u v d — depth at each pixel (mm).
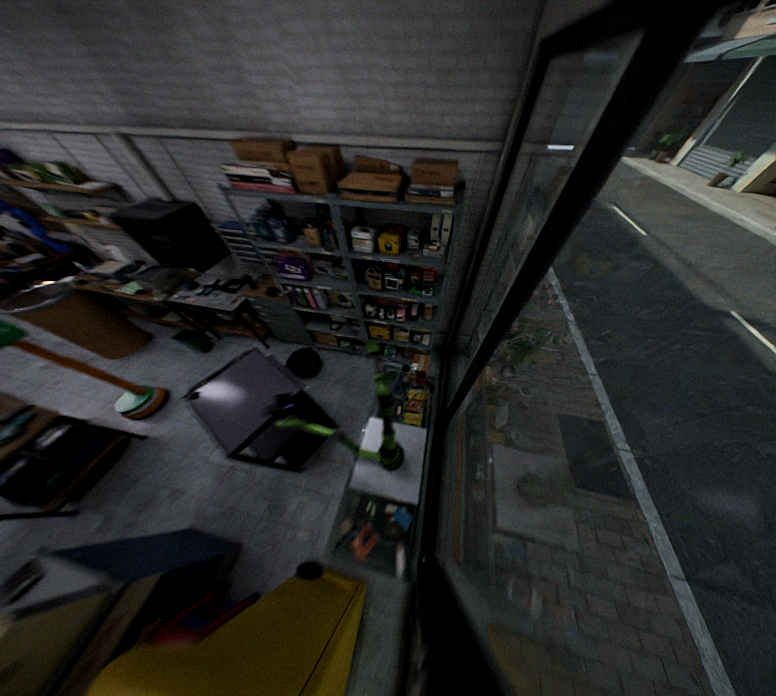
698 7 267
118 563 1108
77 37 1250
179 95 1363
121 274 2548
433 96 1138
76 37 1251
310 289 2053
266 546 1700
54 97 1522
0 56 1400
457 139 1250
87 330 2455
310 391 2546
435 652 664
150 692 575
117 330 2676
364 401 2469
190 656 712
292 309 2281
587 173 436
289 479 1985
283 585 1304
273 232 1610
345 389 2564
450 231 1676
